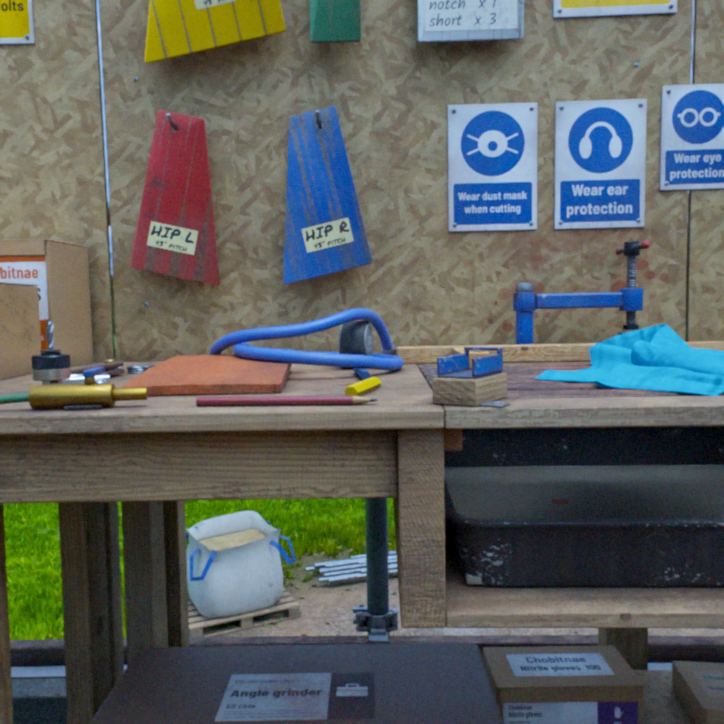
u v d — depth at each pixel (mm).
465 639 1475
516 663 1122
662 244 1192
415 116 1185
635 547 661
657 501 924
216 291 1216
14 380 921
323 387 773
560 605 635
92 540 1188
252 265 1211
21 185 1210
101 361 1230
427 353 1064
